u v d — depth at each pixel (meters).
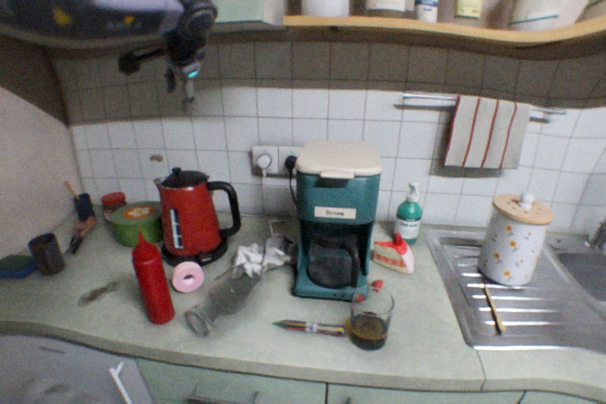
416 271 0.858
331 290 0.733
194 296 0.764
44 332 0.674
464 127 0.893
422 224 1.093
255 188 1.115
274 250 0.824
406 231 0.952
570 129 0.892
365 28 0.737
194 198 0.812
